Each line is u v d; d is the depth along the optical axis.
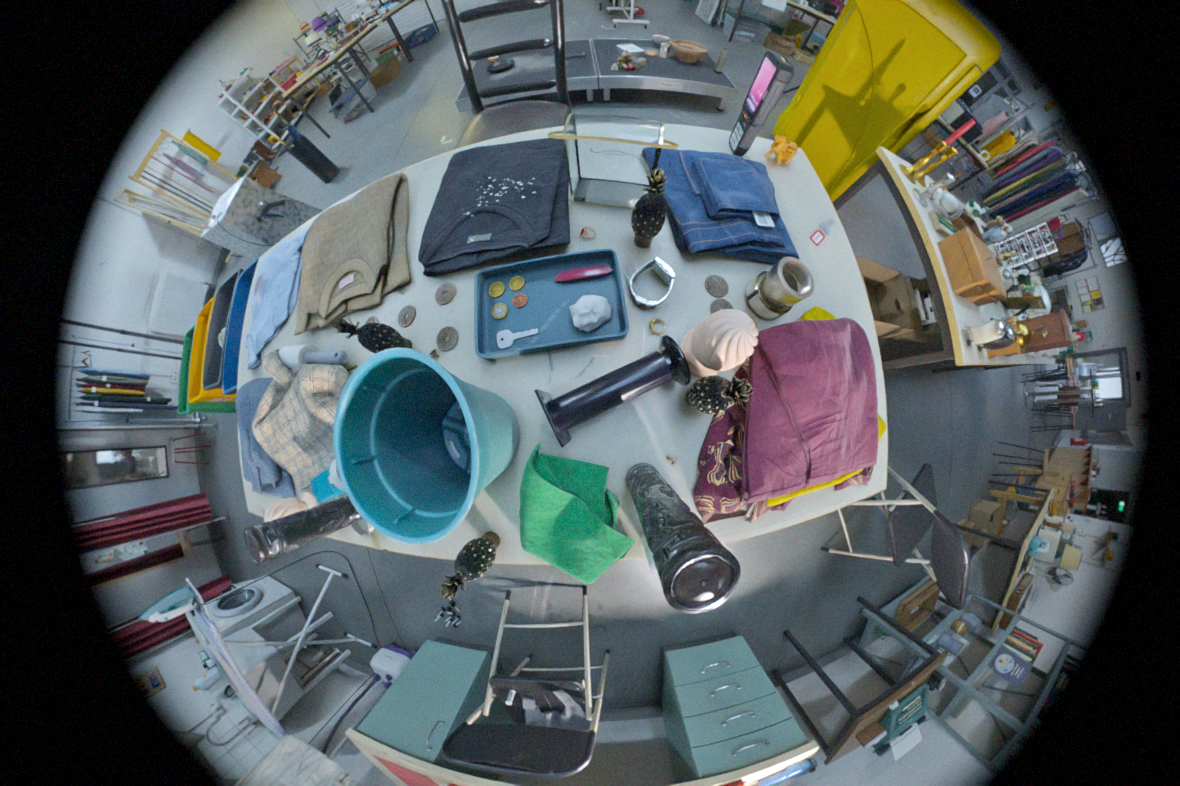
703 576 0.105
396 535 0.159
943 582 0.357
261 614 0.640
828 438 0.262
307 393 0.257
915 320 0.879
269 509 0.220
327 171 1.048
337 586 1.016
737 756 0.342
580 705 0.576
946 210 0.317
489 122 0.604
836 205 0.652
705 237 0.300
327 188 1.140
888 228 1.109
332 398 0.296
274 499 0.314
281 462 0.285
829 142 0.684
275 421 0.269
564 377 0.322
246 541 0.103
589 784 0.498
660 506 0.172
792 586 1.020
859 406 0.273
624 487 0.317
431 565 1.031
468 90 0.532
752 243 0.294
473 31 1.264
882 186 1.130
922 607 0.849
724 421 0.310
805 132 0.717
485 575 1.030
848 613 1.001
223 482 1.038
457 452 0.319
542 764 0.275
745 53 1.213
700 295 0.326
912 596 0.853
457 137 1.135
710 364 0.263
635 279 0.327
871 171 0.440
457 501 0.226
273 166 1.206
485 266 0.329
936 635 0.494
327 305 0.306
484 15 0.267
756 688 0.602
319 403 0.271
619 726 0.865
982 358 0.323
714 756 0.365
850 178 0.765
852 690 0.637
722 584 0.105
